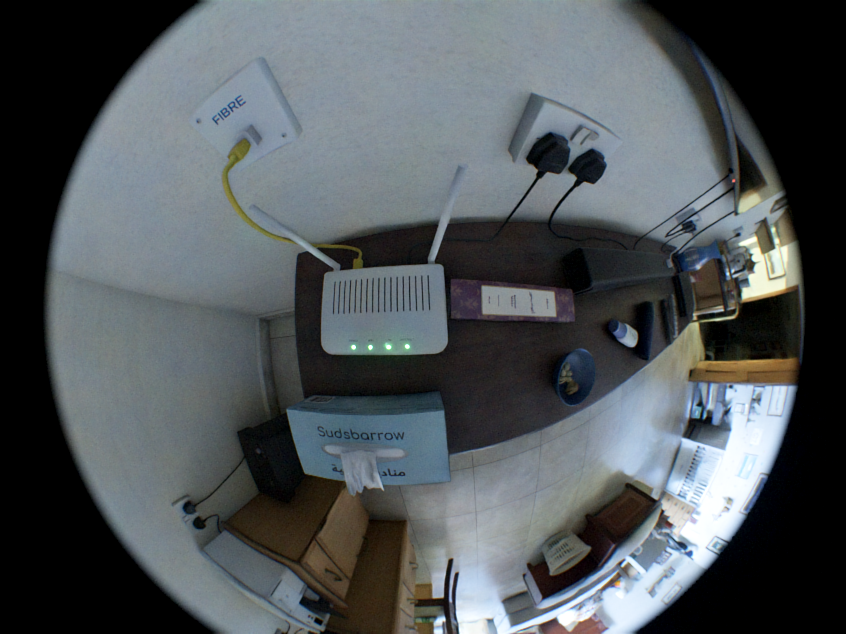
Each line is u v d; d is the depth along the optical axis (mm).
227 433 382
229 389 476
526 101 90
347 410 200
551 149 113
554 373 242
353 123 113
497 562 526
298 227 251
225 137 52
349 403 227
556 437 728
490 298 259
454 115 118
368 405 219
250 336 679
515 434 249
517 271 291
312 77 52
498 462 718
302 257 297
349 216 264
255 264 309
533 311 256
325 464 175
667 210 167
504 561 523
